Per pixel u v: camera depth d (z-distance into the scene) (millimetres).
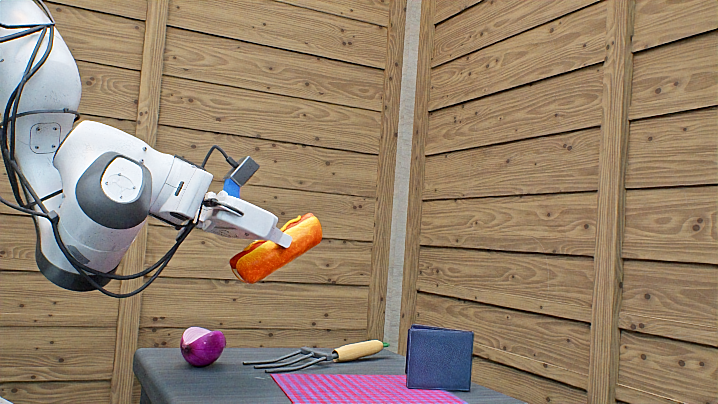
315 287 1497
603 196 1006
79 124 823
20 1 875
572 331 1064
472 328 1310
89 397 1288
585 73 1092
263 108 1453
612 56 1016
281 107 1471
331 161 1521
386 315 1547
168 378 952
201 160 1392
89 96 1300
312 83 1507
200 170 832
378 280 1547
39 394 1250
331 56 1524
